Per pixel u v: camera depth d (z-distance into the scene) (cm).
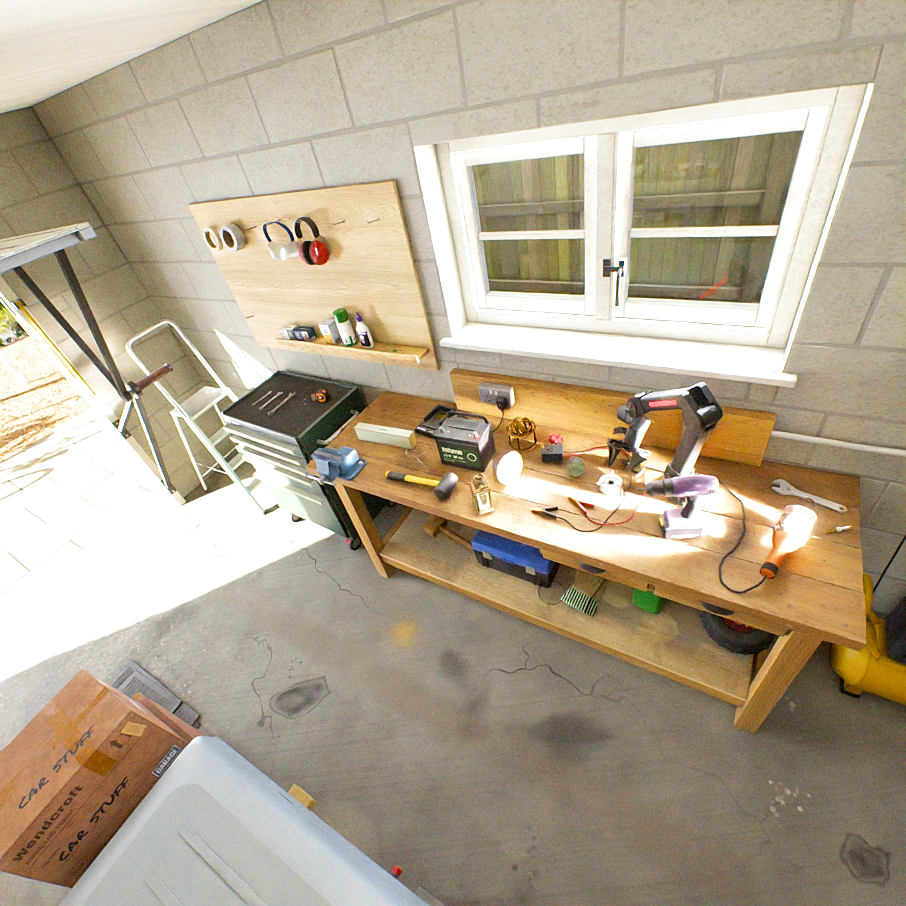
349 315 217.0
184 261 259.8
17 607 303.4
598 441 183.4
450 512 170.4
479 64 126.3
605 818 166.2
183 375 336.8
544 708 197.8
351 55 141.6
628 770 175.6
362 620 247.1
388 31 132.1
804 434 148.1
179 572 299.0
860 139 99.6
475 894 157.6
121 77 193.7
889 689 158.3
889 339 120.4
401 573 265.3
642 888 150.8
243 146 185.6
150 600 285.8
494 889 157.6
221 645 251.8
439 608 243.8
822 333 127.3
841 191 106.8
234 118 178.8
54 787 128.7
